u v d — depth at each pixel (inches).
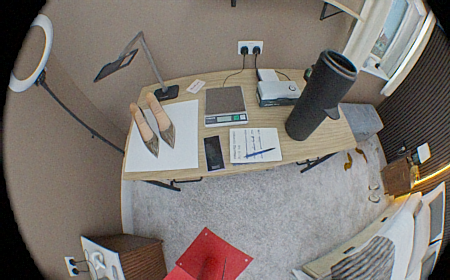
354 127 39.44
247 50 26.54
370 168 49.70
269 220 43.03
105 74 10.03
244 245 39.15
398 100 36.18
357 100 49.15
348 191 45.81
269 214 43.98
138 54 21.81
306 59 30.42
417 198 17.50
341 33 20.95
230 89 26.89
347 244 32.14
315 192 46.77
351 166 49.88
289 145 23.15
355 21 13.48
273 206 45.19
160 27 18.24
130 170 20.43
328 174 49.69
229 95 26.17
